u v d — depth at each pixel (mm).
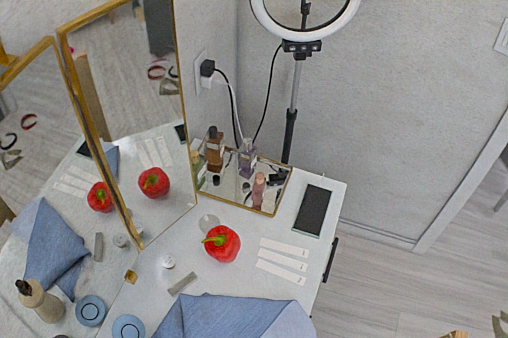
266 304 773
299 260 865
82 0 456
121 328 734
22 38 374
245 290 815
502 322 1454
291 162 1553
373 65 1072
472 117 1052
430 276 1636
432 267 1666
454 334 596
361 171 1443
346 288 1604
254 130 1486
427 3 845
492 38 825
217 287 816
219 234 831
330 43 1071
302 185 1000
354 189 1539
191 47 878
